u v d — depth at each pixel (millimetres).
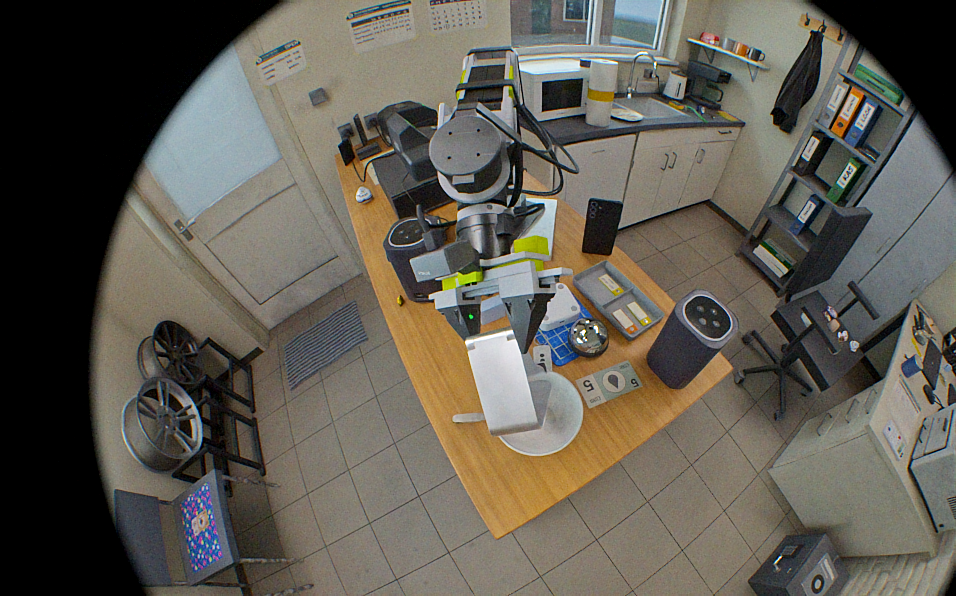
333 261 1761
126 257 615
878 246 1046
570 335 618
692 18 1225
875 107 697
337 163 1070
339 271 1850
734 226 2337
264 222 1251
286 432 1465
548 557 1266
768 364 1729
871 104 706
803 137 1178
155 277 819
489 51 329
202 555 710
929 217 696
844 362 1143
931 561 525
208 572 685
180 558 706
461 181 224
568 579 1222
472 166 221
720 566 1224
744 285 2025
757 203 2018
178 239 885
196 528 754
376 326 1791
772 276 1958
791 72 1044
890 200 858
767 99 1393
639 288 715
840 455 956
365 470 1407
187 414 992
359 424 1513
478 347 344
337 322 1799
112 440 556
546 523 1336
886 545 777
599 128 1274
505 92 297
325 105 912
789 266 1884
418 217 244
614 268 712
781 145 1544
